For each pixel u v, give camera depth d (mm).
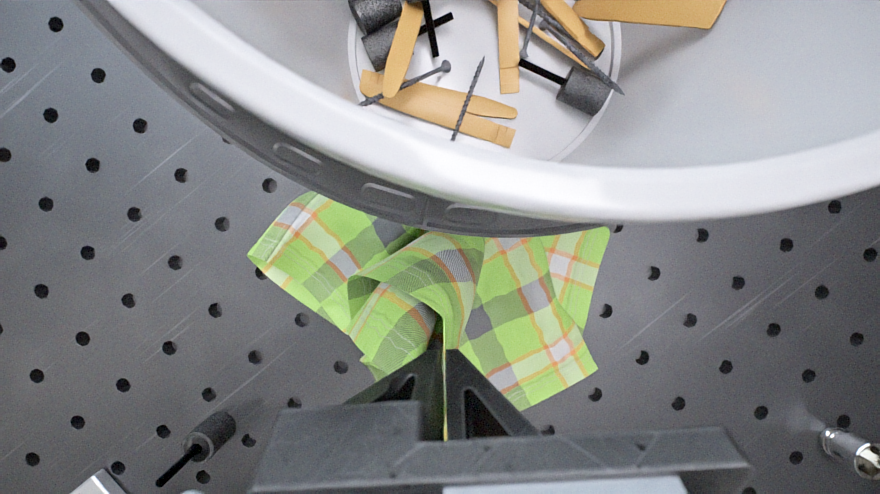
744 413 320
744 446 321
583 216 67
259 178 307
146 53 103
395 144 65
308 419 77
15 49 300
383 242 280
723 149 105
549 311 294
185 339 313
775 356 318
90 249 317
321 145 66
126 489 319
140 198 307
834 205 318
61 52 301
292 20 191
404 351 151
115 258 309
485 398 105
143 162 306
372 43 273
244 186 307
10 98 302
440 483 65
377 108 300
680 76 214
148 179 306
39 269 309
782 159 67
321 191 127
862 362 319
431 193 74
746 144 100
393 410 77
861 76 102
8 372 313
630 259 313
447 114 294
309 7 222
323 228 291
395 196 136
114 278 310
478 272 200
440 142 66
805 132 88
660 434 67
